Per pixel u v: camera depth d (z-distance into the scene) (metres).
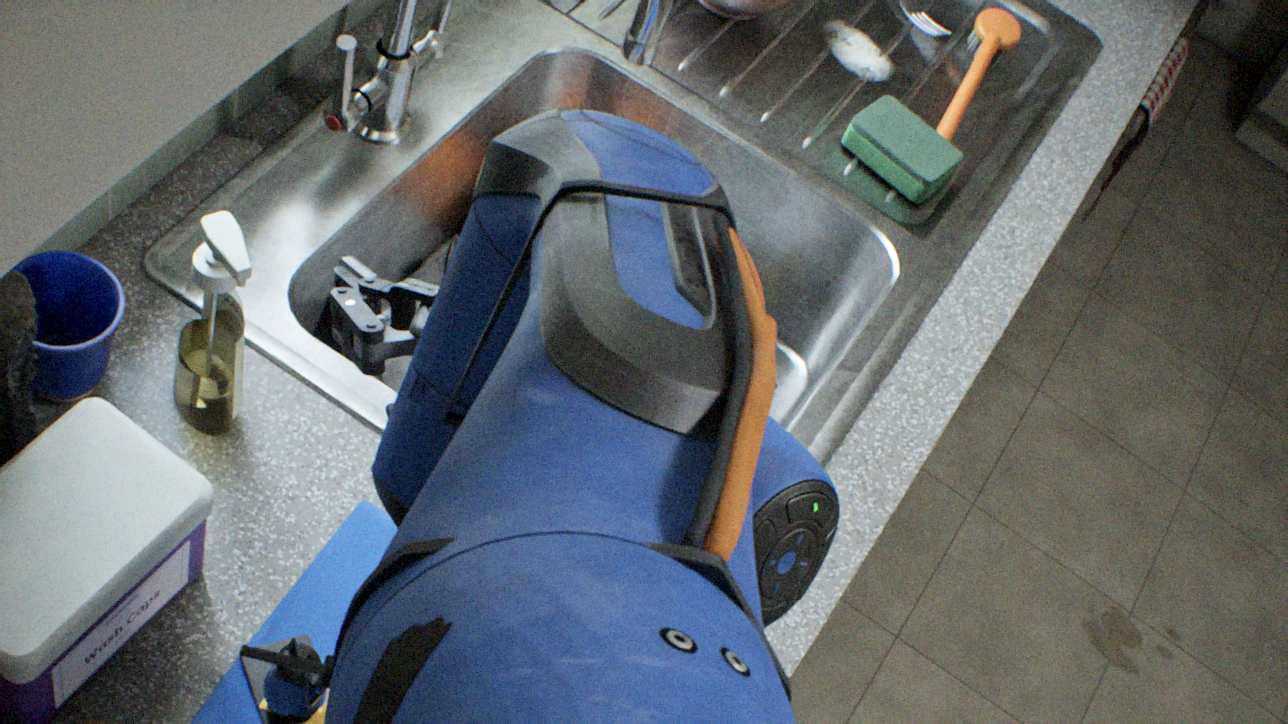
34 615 0.881
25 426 0.985
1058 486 2.491
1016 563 2.392
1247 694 2.384
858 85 1.440
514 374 0.403
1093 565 2.429
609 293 0.413
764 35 1.447
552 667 0.294
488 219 0.552
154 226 1.161
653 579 0.332
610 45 1.377
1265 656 2.431
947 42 1.515
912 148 1.366
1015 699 2.268
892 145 1.361
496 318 0.521
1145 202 2.912
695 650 0.309
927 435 1.244
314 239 1.187
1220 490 2.584
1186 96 3.133
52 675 0.909
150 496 0.936
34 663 0.871
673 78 1.384
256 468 1.080
